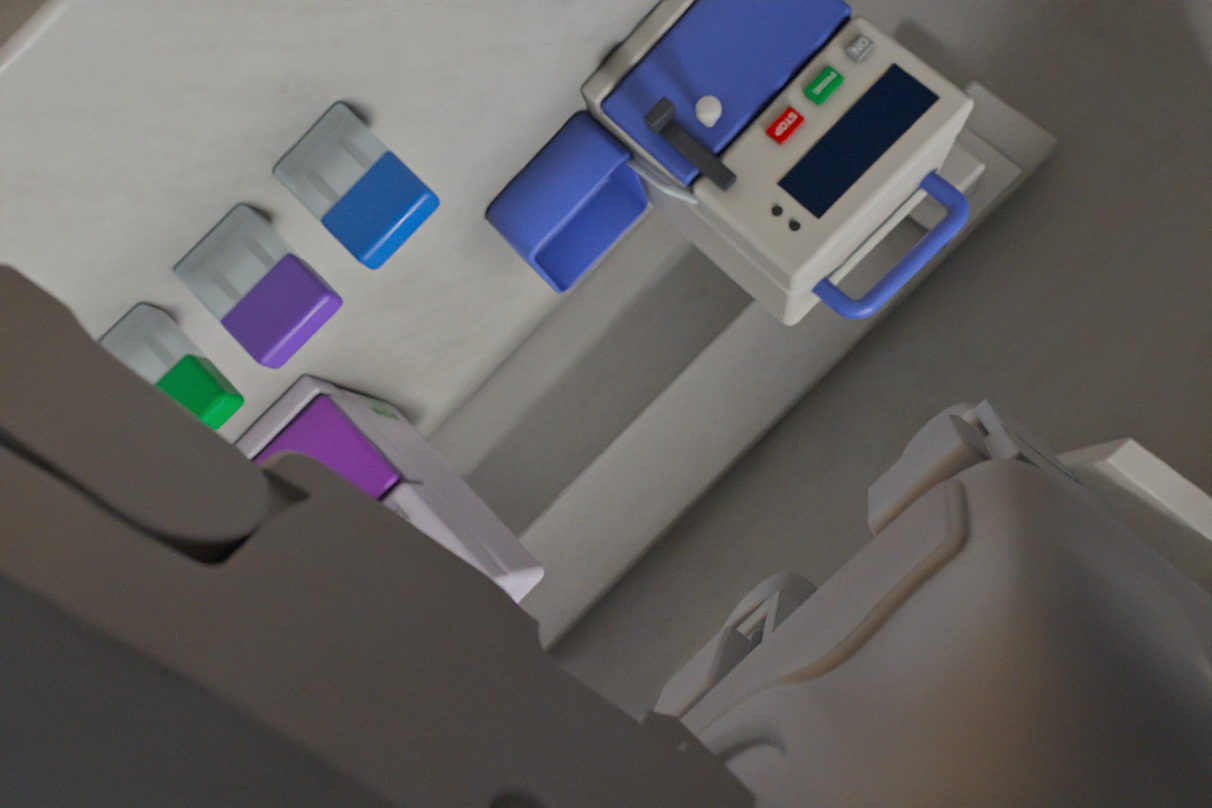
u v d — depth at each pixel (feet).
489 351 2.598
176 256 1.395
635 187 2.133
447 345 2.351
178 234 1.364
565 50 1.748
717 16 1.840
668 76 1.843
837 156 1.746
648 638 2.556
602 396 2.687
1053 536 0.252
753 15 1.824
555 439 2.697
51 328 0.193
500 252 2.174
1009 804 0.173
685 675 0.520
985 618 0.218
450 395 2.631
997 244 2.521
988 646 0.208
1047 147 2.374
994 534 0.256
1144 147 2.485
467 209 1.910
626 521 2.452
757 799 0.222
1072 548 0.249
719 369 2.461
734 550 2.542
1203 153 2.455
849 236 1.791
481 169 1.835
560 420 2.703
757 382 2.435
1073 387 2.429
